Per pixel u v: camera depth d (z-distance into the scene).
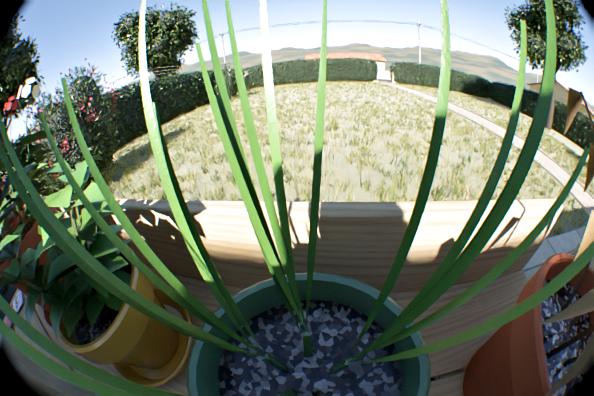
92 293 0.106
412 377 0.063
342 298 0.117
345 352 0.093
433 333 0.152
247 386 0.078
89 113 2.085
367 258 0.171
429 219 0.140
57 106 1.493
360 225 0.150
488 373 0.065
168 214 0.171
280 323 0.113
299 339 0.104
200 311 0.051
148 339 0.107
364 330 0.061
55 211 0.150
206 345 0.082
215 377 0.079
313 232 0.066
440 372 0.114
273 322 0.114
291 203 0.162
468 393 0.076
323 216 0.149
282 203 0.061
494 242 0.147
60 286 0.067
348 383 0.077
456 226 0.141
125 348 0.079
